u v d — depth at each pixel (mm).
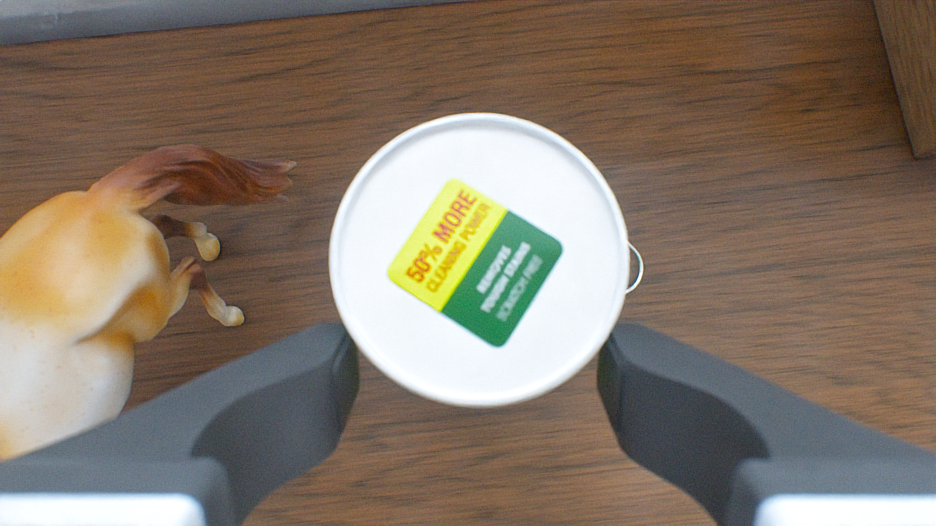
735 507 61
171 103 317
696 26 327
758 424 84
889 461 60
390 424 285
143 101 317
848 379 290
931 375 290
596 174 123
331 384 110
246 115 316
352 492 279
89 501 55
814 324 295
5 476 59
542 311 120
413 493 279
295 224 304
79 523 52
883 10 321
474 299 120
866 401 288
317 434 108
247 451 97
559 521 277
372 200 124
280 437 102
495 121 125
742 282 299
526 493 279
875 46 325
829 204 307
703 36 325
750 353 292
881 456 76
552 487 280
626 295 298
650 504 279
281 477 104
